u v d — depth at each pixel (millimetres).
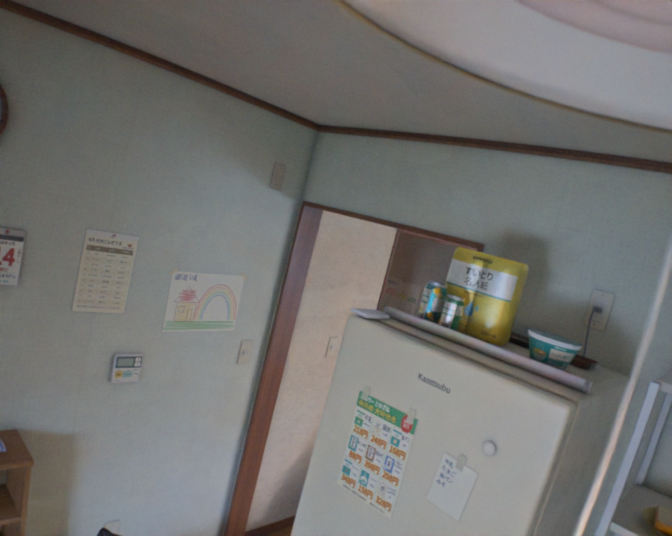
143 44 1684
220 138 2127
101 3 1317
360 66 1382
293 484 3056
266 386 2630
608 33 296
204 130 2064
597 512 1491
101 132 1772
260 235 2410
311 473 1359
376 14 318
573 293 1619
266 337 2600
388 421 1207
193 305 2239
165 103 1915
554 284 1665
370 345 1267
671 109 351
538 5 290
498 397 1031
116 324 1999
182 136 2002
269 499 2932
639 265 1488
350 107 1924
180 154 2016
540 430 965
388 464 1194
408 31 338
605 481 1487
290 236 2546
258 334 2556
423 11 338
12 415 1775
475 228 1883
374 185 2230
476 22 354
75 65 1646
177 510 2454
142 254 2008
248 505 2757
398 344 1211
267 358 2586
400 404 1191
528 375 1101
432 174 2032
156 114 1901
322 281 2792
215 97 2060
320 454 1344
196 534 2584
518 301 1388
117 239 1914
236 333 2453
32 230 1685
